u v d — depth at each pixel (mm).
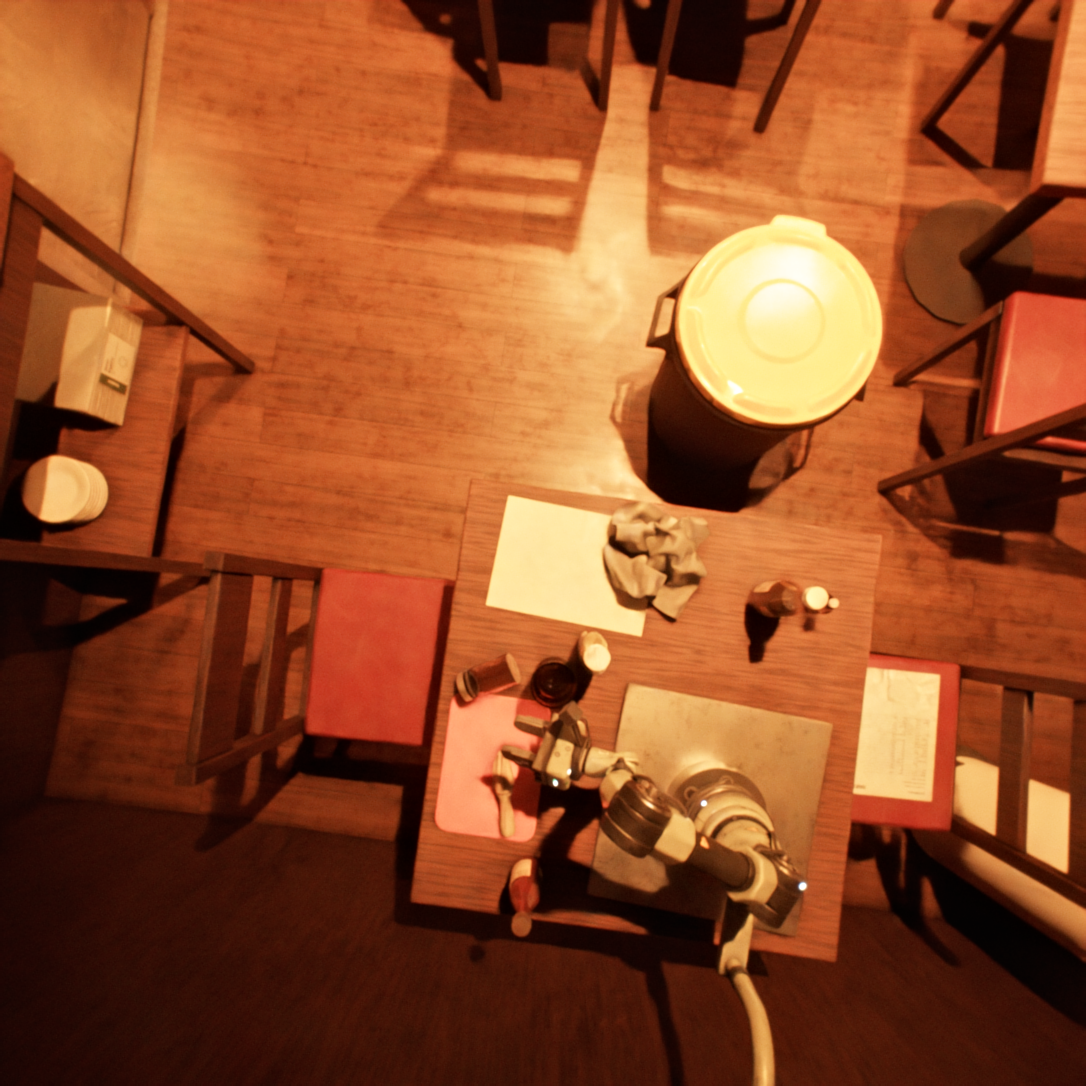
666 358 1432
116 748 1777
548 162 1871
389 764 1779
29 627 1636
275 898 1376
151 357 1510
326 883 1473
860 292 1261
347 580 1325
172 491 1815
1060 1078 1182
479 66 1884
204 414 1826
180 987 1065
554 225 1861
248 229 1855
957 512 1825
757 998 781
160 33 1882
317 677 1315
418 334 1842
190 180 1861
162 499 1813
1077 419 1132
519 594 1051
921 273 1843
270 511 1813
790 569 1056
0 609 1549
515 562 1054
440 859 1029
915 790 1310
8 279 1063
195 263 1849
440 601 1324
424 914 1395
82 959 1111
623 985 1233
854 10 1899
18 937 1155
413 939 1291
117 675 1787
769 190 1871
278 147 1868
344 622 1321
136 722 1781
